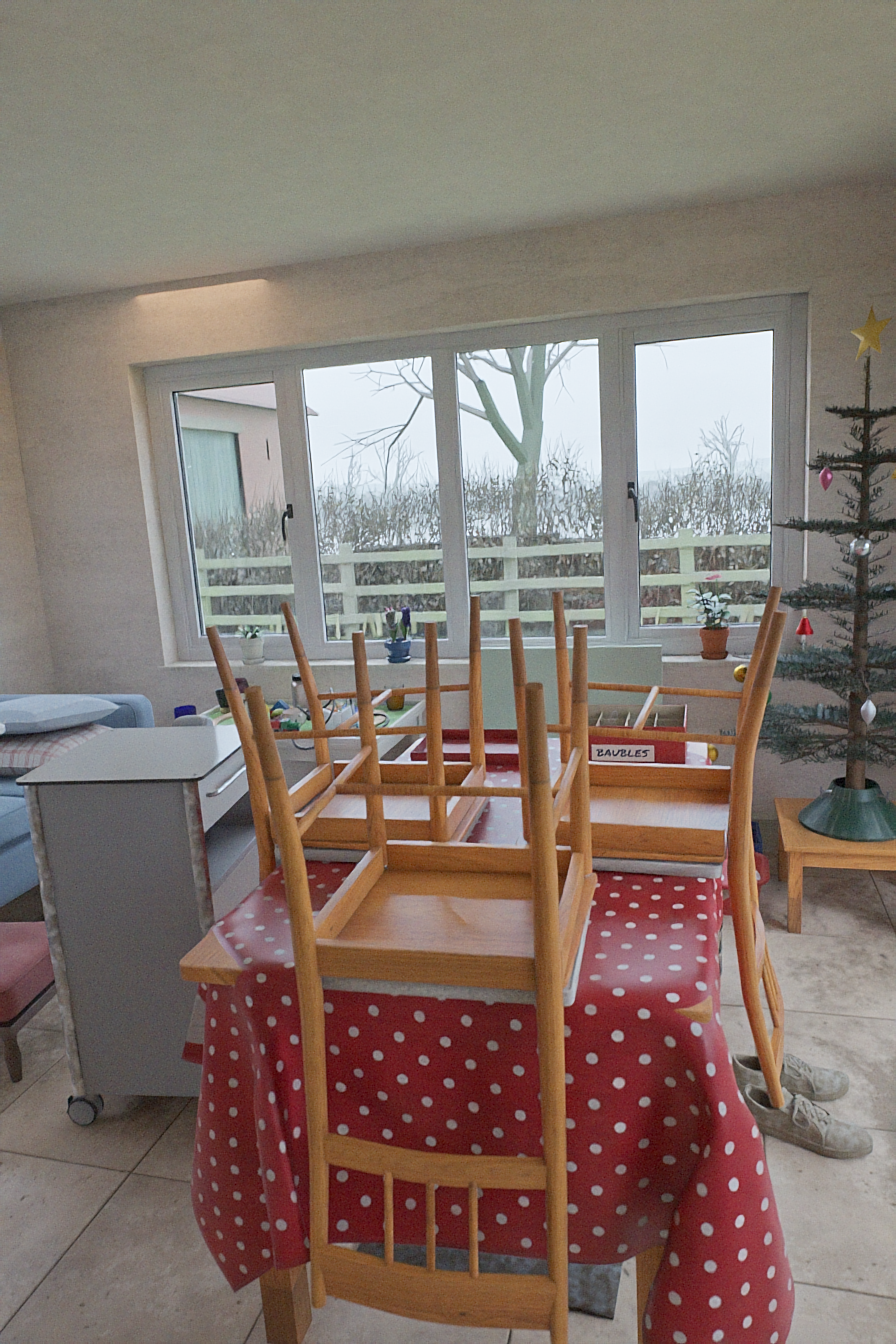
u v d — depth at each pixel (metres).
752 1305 1.203
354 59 1.941
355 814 1.904
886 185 2.993
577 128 2.396
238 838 2.337
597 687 1.949
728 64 2.078
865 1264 1.680
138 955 2.077
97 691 4.248
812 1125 1.967
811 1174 1.902
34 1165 2.075
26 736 3.207
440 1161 1.235
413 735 3.774
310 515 3.902
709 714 3.515
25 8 1.667
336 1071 1.377
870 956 2.731
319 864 1.760
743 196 3.078
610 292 3.287
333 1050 1.362
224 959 1.418
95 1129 2.183
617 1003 1.226
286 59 1.922
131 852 2.023
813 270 3.101
